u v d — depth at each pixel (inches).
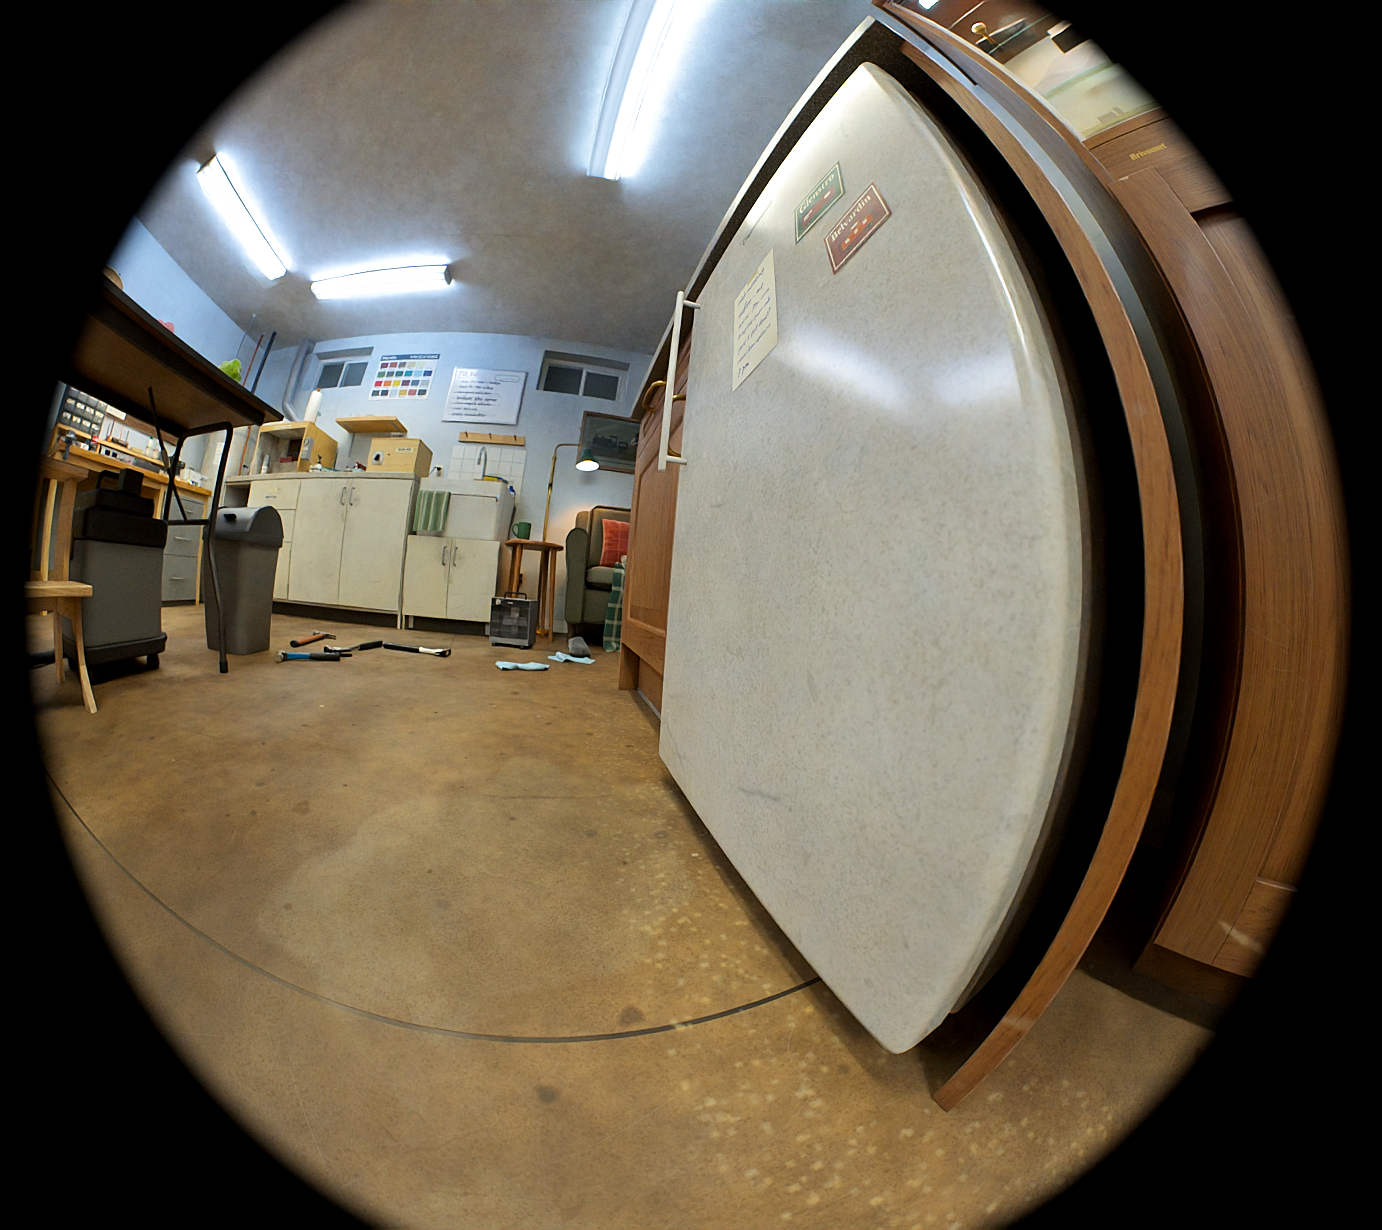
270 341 53.66
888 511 7.44
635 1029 6.49
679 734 19.81
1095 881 2.66
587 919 10.85
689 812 19.87
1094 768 6.30
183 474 32.21
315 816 10.55
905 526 6.97
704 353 20.31
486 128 27.42
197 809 5.26
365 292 59.99
